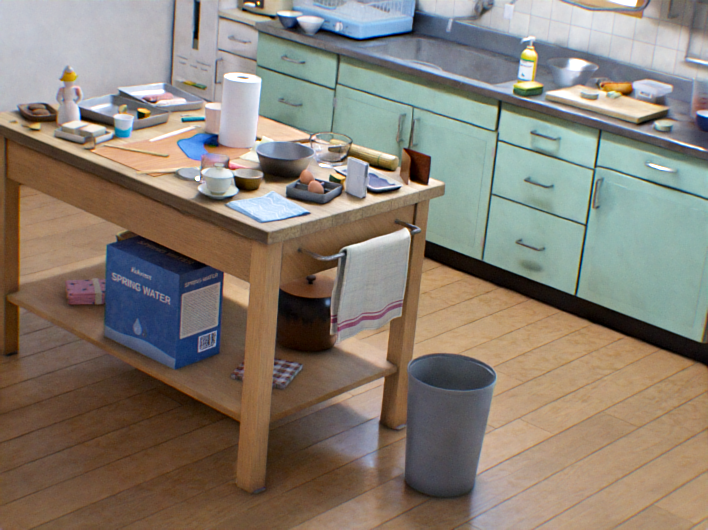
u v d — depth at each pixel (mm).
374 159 4712
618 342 5735
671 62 6000
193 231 4351
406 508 4414
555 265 5919
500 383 5293
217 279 4665
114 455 4566
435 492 4485
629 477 4714
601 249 5752
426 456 4448
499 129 5987
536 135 5799
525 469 4705
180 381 4564
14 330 5160
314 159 4746
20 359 5144
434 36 6774
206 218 4235
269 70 6772
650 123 5622
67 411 4811
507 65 6414
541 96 5875
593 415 5115
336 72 6502
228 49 7043
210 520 4257
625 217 5647
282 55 6693
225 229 4254
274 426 4835
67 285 5088
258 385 4292
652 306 5651
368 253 4312
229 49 7039
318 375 4688
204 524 4234
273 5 6908
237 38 6986
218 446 4676
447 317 5825
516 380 5328
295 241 4235
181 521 4238
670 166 5469
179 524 4222
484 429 4480
